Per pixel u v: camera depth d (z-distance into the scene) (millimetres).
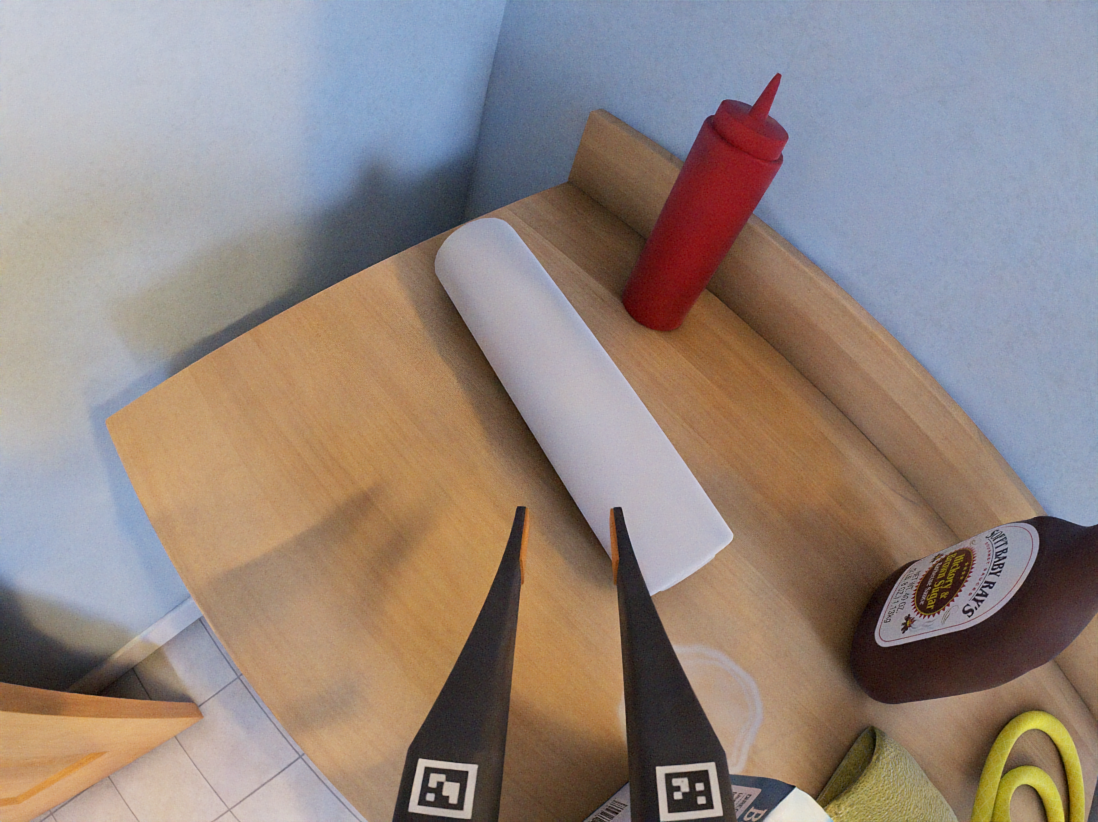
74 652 583
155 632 750
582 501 268
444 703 118
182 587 758
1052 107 186
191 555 230
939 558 264
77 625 557
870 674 246
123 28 211
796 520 330
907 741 250
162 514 236
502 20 454
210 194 368
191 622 844
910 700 225
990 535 233
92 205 282
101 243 309
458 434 309
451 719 114
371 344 329
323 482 273
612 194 456
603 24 388
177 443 259
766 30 301
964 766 240
